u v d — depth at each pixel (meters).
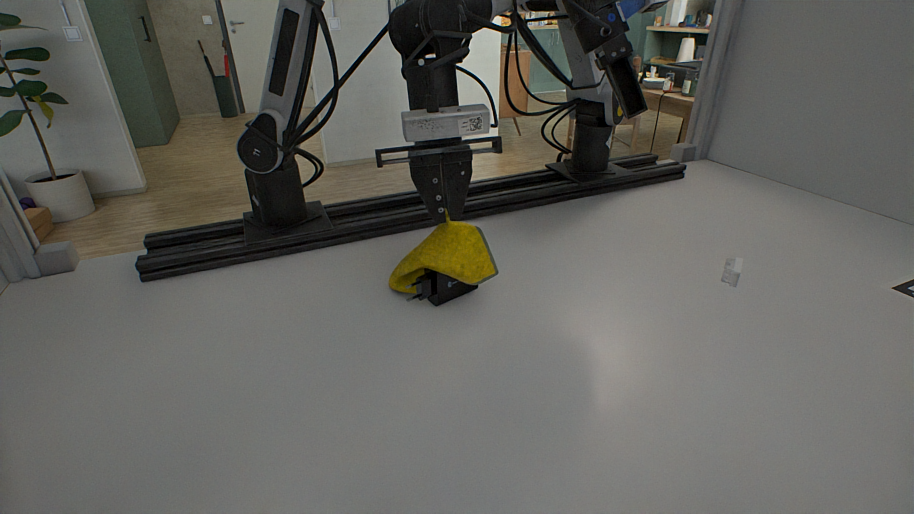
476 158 4.169
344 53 3.668
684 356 0.504
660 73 2.965
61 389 0.478
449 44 0.501
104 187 3.463
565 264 0.684
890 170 0.790
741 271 0.657
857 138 0.824
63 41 3.016
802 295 0.602
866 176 0.824
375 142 4.073
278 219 0.718
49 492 0.376
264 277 0.668
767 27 0.926
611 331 0.545
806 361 0.493
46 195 3.000
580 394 0.459
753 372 0.481
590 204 0.881
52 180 3.121
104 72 3.178
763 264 0.673
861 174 0.830
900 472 0.377
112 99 3.242
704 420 0.428
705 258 0.691
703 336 0.533
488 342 0.531
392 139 4.117
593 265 0.680
